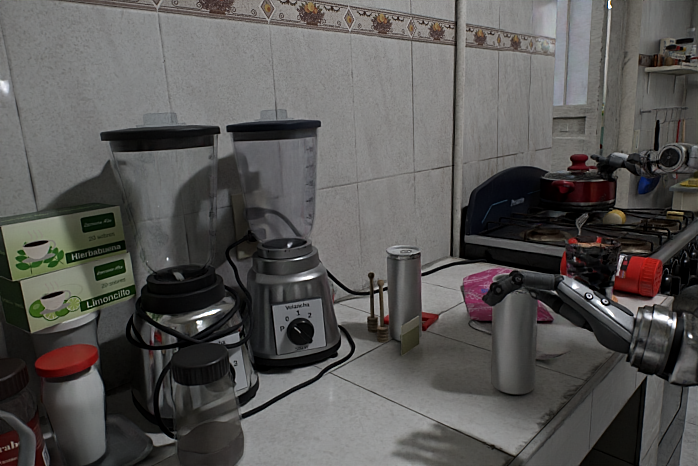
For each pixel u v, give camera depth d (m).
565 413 0.636
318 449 0.592
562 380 0.714
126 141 0.583
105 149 0.707
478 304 0.975
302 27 0.924
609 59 2.347
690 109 2.942
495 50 1.410
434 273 1.220
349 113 1.036
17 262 0.567
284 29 0.896
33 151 0.645
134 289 0.686
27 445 0.408
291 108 0.929
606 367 0.742
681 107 2.752
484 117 1.413
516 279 0.516
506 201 1.439
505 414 0.641
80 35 0.667
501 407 0.657
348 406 0.677
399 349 0.834
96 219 0.633
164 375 0.602
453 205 1.341
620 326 0.462
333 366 0.783
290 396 0.709
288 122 0.709
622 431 0.981
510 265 1.256
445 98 1.269
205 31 0.791
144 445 0.606
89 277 0.633
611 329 0.465
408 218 1.222
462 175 1.370
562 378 0.719
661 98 2.638
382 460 0.568
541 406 0.655
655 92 2.548
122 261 0.668
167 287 0.638
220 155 0.837
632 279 0.988
